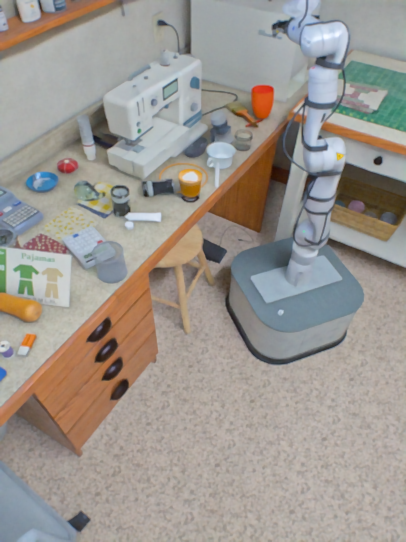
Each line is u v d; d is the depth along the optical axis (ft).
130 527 4.825
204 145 5.233
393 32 6.032
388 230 7.002
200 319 6.651
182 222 4.537
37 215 4.403
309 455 5.379
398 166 5.089
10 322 3.683
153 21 5.757
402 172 5.116
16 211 4.408
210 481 5.155
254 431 5.555
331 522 4.908
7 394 3.268
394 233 6.987
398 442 5.511
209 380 5.998
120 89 4.427
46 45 4.526
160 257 4.305
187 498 5.030
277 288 5.830
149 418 5.630
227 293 6.991
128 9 5.228
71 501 4.979
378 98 5.345
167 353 6.255
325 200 4.413
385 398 5.893
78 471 5.190
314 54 3.363
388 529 4.877
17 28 3.841
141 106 4.403
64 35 4.662
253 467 5.271
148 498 5.020
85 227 4.448
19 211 4.402
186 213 4.629
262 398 5.848
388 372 6.148
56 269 3.708
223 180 5.012
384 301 6.967
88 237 4.274
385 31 6.073
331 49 3.343
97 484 5.102
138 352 5.231
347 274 6.065
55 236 4.353
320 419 5.680
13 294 3.799
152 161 4.822
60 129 5.134
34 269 3.726
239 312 6.264
